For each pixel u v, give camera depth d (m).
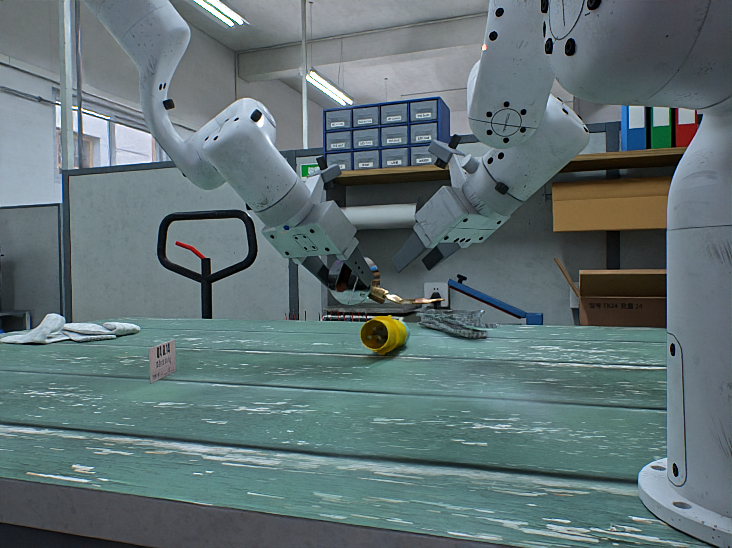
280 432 0.466
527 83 0.537
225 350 0.915
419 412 0.522
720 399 0.282
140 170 2.487
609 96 0.283
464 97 9.475
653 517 0.304
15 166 4.371
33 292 4.088
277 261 2.273
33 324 4.096
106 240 2.559
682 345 0.303
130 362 0.814
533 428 0.468
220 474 0.375
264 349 0.920
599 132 1.867
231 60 7.225
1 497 0.376
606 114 9.484
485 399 0.568
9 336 1.088
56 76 4.683
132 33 0.688
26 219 4.094
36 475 0.377
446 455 0.405
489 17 0.529
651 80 0.268
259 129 0.692
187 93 6.376
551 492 0.338
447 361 0.786
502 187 0.646
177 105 6.209
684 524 0.284
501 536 0.285
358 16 6.301
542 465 0.383
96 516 0.352
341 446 0.428
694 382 0.295
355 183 2.074
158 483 0.361
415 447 0.424
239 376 0.701
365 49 6.788
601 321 1.310
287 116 8.680
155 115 0.719
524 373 0.695
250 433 0.465
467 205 0.677
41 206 4.035
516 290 1.967
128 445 0.438
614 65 0.263
